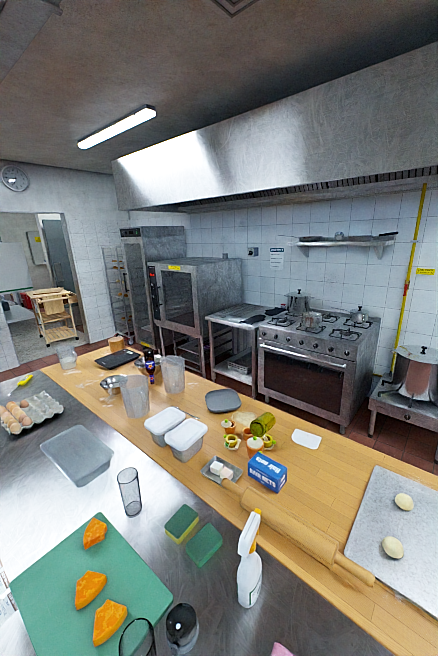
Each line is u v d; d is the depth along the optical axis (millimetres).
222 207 3539
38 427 1385
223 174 2159
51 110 2199
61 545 836
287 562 786
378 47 1578
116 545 831
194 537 828
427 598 700
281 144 1814
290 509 933
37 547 849
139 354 2112
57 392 1692
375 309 2708
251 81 1879
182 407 1499
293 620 670
